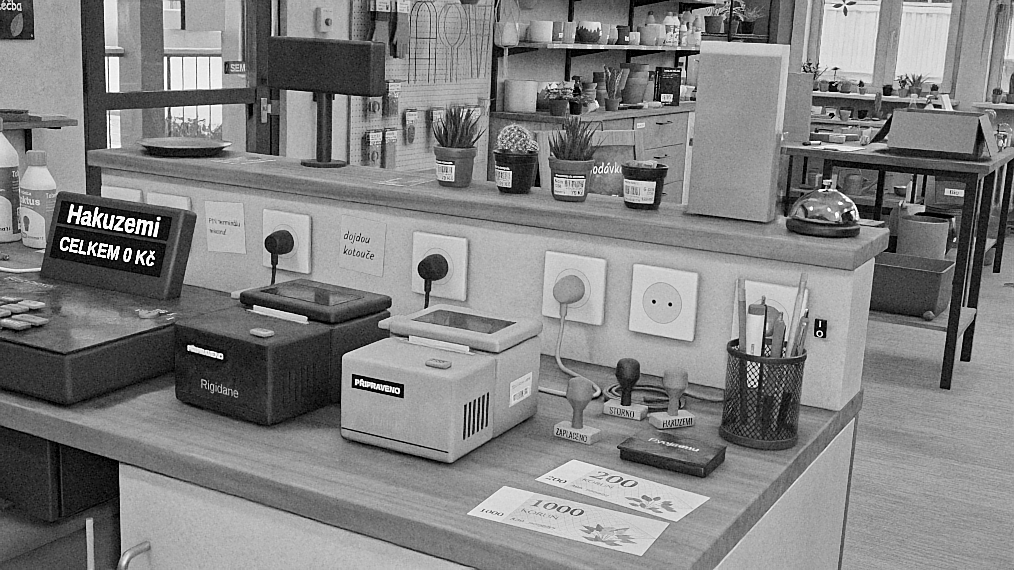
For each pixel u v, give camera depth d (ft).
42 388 4.066
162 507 3.828
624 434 4.059
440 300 5.217
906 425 13.895
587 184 5.098
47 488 4.113
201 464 3.675
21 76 12.252
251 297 4.311
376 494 3.447
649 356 4.760
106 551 6.160
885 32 30.571
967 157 15.104
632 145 16.088
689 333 4.626
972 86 29.333
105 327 4.310
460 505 3.396
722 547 3.320
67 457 4.158
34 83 12.403
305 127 16.376
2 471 4.222
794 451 3.970
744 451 3.948
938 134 15.085
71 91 12.832
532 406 4.139
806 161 30.625
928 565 10.182
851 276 4.308
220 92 15.032
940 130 15.093
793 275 4.414
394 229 5.277
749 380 4.063
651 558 3.112
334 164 5.857
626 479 3.646
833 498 4.543
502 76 18.981
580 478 3.637
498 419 3.910
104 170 6.122
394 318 4.104
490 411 3.848
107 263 4.923
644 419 4.226
